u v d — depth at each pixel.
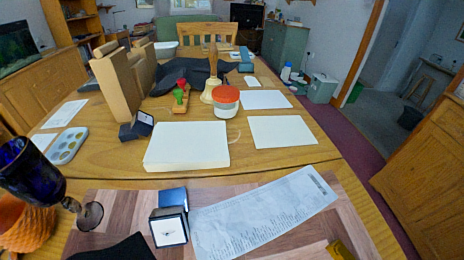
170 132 0.295
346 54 1.564
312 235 0.176
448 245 0.375
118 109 0.317
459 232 0.344
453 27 1.315
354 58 1.446
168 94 0.456
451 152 0.450
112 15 2.522
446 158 0.474
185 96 0.418
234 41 1.059
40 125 0.318
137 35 2.896
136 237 0.165
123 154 0.272
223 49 0.817
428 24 1.596
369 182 0.989
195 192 0.227
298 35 2.194
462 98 0.415
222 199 0.220
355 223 0.182
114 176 0.234
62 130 0.310
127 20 3.157
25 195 0.085
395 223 0.721
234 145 0.307
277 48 2.522
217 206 0.211
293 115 0.392
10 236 0.086
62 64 1.209
